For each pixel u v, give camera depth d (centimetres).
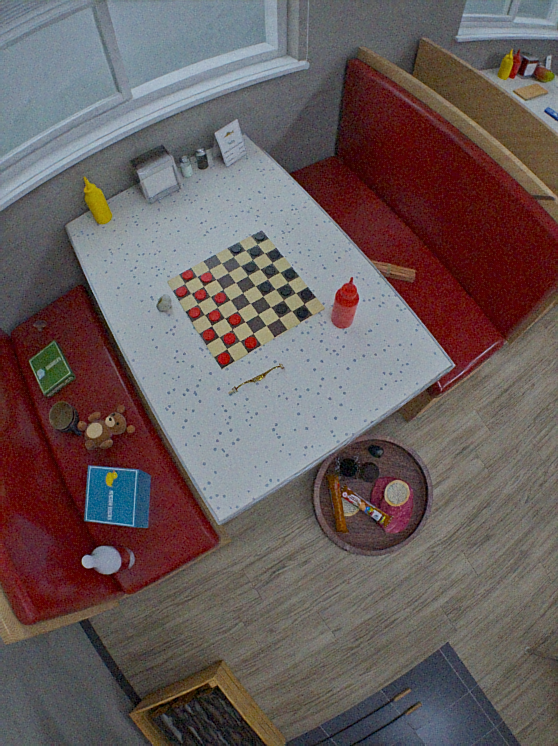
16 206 111.4
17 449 110.5
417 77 151.3
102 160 119.1
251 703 136.8
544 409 184.3
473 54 156.1
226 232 126.8
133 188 134.7
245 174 135.3
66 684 107.6
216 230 127.1
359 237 160.7
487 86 124.0
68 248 141.6
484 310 151.5
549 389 187.6
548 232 103.2
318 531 168.9
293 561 164.9
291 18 108.8
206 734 120.3
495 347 145.6
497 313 145.3
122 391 140.8
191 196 132.3
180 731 120.9
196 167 137.2
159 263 123.4
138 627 154.5
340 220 163.6
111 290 120.7
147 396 109.9
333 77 138.6
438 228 149.4
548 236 103.9
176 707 125.2
